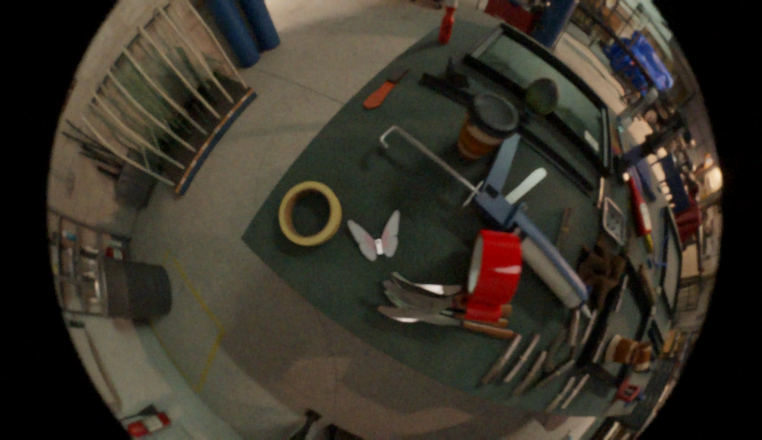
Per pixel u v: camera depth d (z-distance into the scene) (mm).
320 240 305
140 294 702
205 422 605
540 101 301
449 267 318
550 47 1169
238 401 872
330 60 1543
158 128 1122
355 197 346
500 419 845
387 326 297
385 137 338
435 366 279
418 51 438
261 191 1251
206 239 1173
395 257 323
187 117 987
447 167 321
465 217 337
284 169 1285
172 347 927
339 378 978
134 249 1127
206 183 1277
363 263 321
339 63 1527
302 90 1455
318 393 944
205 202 1239
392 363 1006
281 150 1321
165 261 1120
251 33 1435
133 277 683
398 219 329
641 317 244
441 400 929
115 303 420
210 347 977
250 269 1131
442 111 388
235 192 1253
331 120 384
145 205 1216
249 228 334
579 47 1979
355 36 1641
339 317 301
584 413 190
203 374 902
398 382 973
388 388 962
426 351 286
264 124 1383
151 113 955
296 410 897
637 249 306
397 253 324
